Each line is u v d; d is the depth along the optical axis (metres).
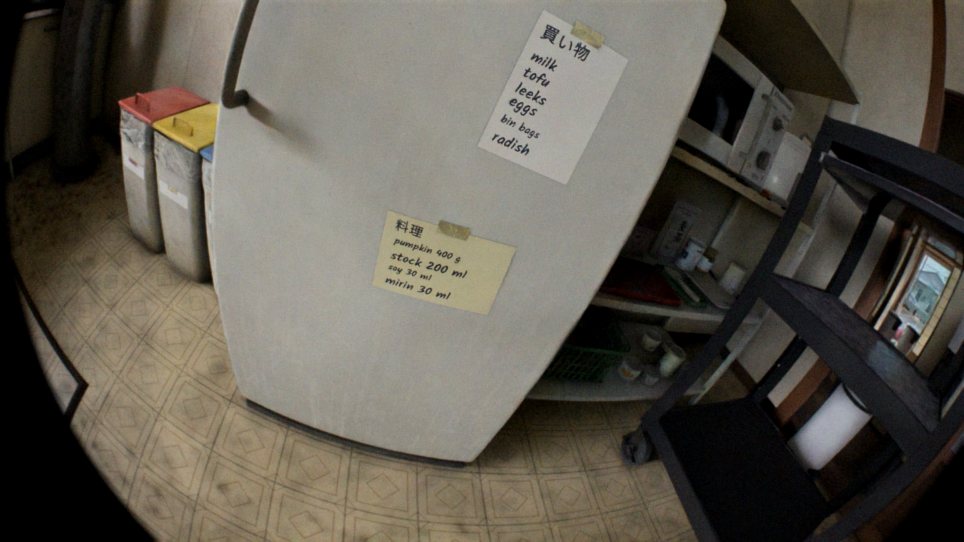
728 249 1.355
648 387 0.951
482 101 0.334
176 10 0.653
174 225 0.548
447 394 0.453
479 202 0.364
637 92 0.358
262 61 0.276
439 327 0.407
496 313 0.414
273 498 0.271
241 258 0.332
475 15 0.307
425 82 0.318
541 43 0.325
